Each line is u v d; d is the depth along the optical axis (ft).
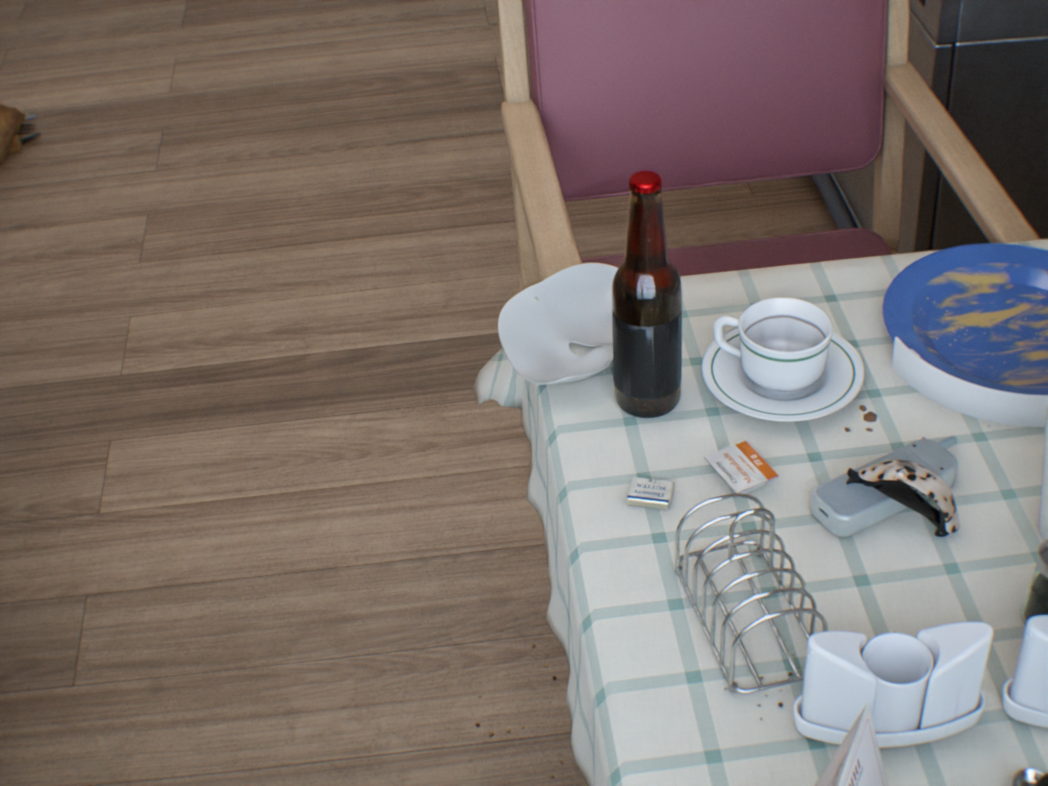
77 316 9.268
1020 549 3.972
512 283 9.283
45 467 8.166
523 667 6.902
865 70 6.468
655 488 4.194
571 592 4.088
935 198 7.448
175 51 12.111
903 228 7.713
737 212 9.776
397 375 8.634
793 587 3.591
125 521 7.798
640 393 4.408
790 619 3.830
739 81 6.391
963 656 3.338
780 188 9.979
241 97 11.404
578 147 6.493
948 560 3.957
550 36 6.231
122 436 8.339
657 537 4.087
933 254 4.935
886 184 6.853
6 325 9.237
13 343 9.084
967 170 5.829
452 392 8.488
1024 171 7.357
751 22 6.264
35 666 7.039
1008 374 4.519
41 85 11.798
